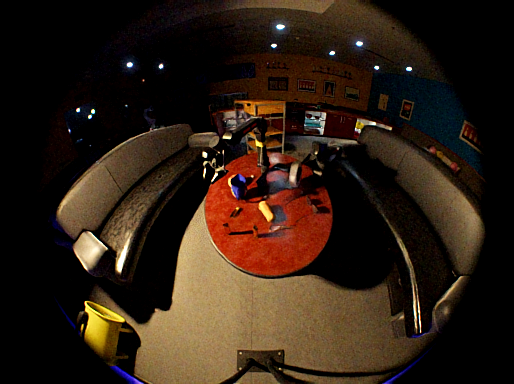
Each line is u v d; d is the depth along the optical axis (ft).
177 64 12.907
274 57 14.724
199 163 5.316
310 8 3.355
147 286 2.804
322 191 3.037
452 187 1.497
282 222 2.448
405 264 1.869
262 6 3.534
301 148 9.101
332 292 2.792
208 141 6.061
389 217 2.713
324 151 2.442
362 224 4.222
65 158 4.564
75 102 3.910
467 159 3.733
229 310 2.622
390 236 2.535
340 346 1.722
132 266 2.146
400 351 0.993
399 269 2.009
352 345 1.658
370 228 3.963
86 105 8.159
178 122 10.845
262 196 2.973
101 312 1.433
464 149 3.881
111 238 2.356
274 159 4.209
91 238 1.804
